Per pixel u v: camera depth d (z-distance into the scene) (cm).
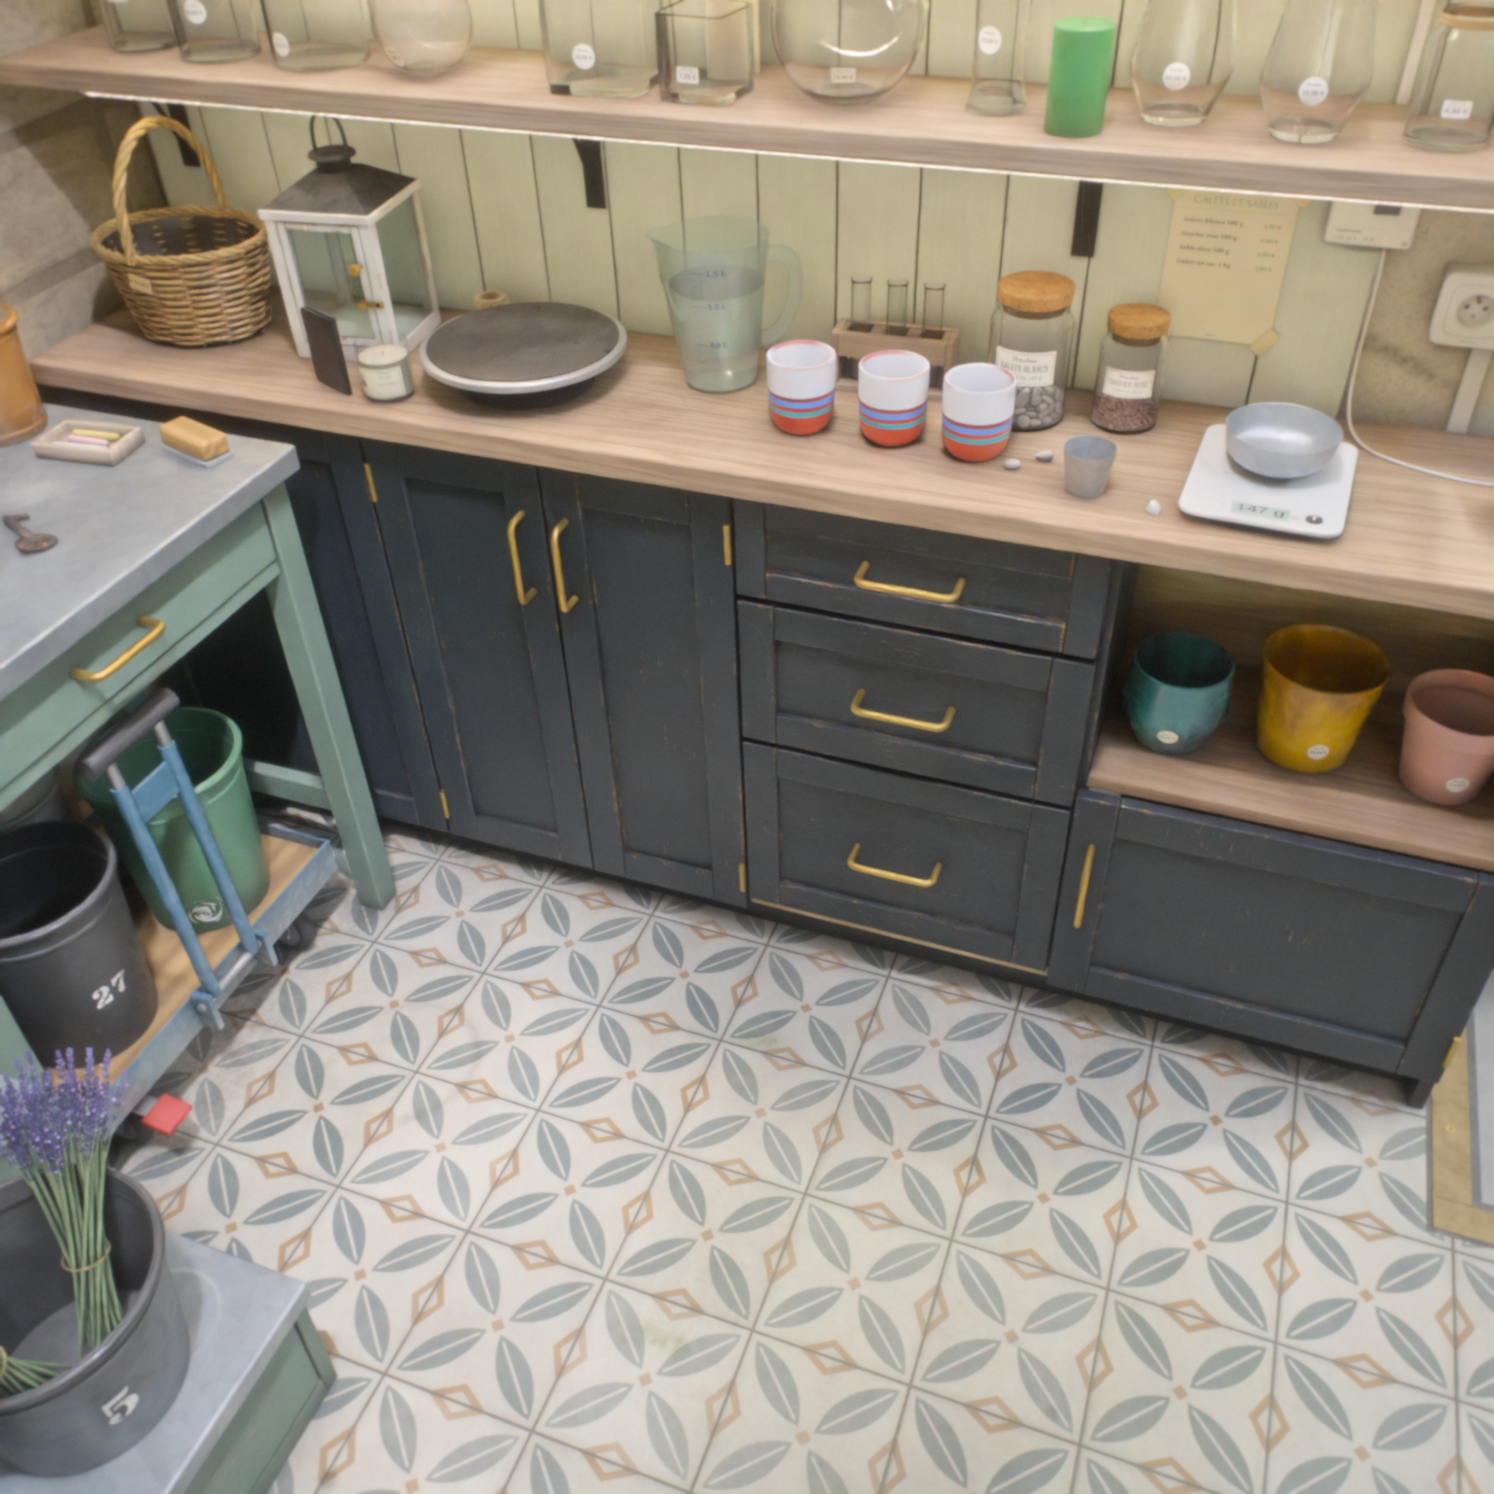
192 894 194.4
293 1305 149.9
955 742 178.2
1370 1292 170.4
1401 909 169.3
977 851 188.6
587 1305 171.7
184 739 200.4
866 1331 168.2
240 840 195.3
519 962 216.0
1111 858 180.9
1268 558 144.4
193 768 203.5
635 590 181.8
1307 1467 154.7
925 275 174.3
